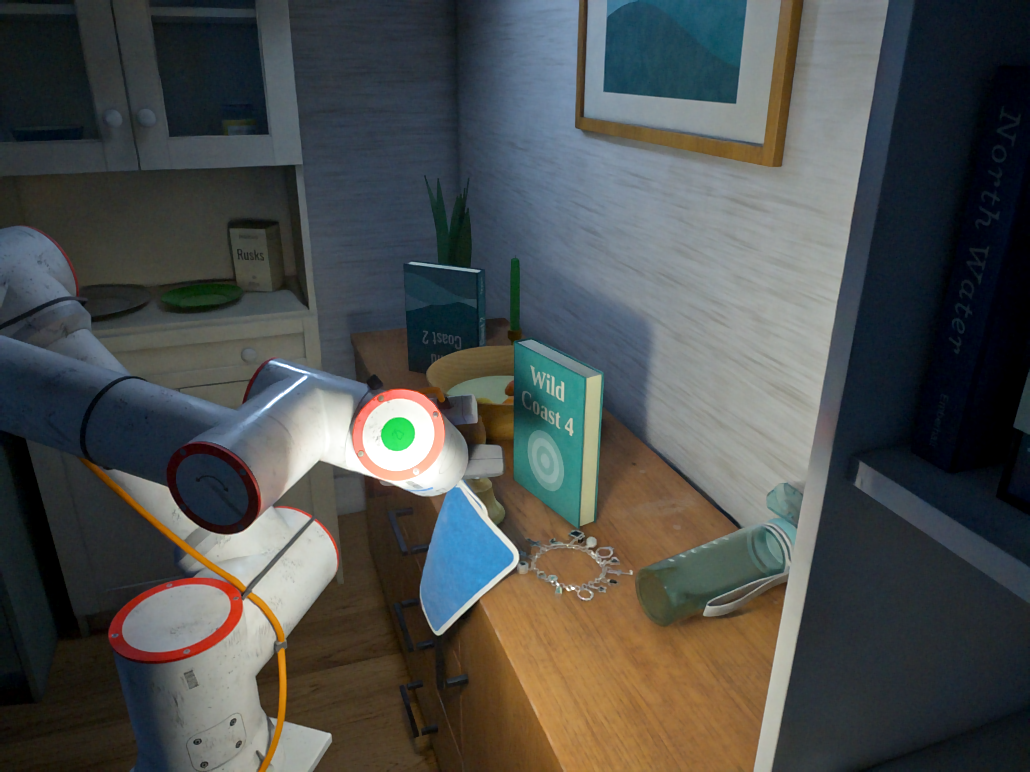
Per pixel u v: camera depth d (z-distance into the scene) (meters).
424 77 2.166
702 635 0.892
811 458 0.476
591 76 1.384
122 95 1.581
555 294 1.699
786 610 0.519
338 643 2.006
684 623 0.911
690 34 1.080
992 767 0.607
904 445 0.474
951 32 0.377
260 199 2.103
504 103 1.851
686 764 0.727
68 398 0.603
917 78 0.380
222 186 2.057
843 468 0.466
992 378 0.422
